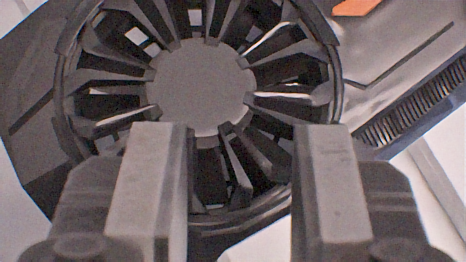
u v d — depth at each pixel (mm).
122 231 122
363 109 198
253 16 211
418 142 234
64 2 199
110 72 201
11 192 227
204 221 192
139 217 125
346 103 197
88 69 194
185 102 194
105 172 146
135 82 194
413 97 201
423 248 117
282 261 228
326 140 147
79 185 143
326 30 198
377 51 199
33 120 195
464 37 202
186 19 210
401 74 199
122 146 192
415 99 200
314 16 198
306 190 132
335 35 198
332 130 150
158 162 140
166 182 134
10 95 196
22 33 199
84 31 196
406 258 112
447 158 233
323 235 122
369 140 199
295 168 149
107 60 203
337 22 199
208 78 195
